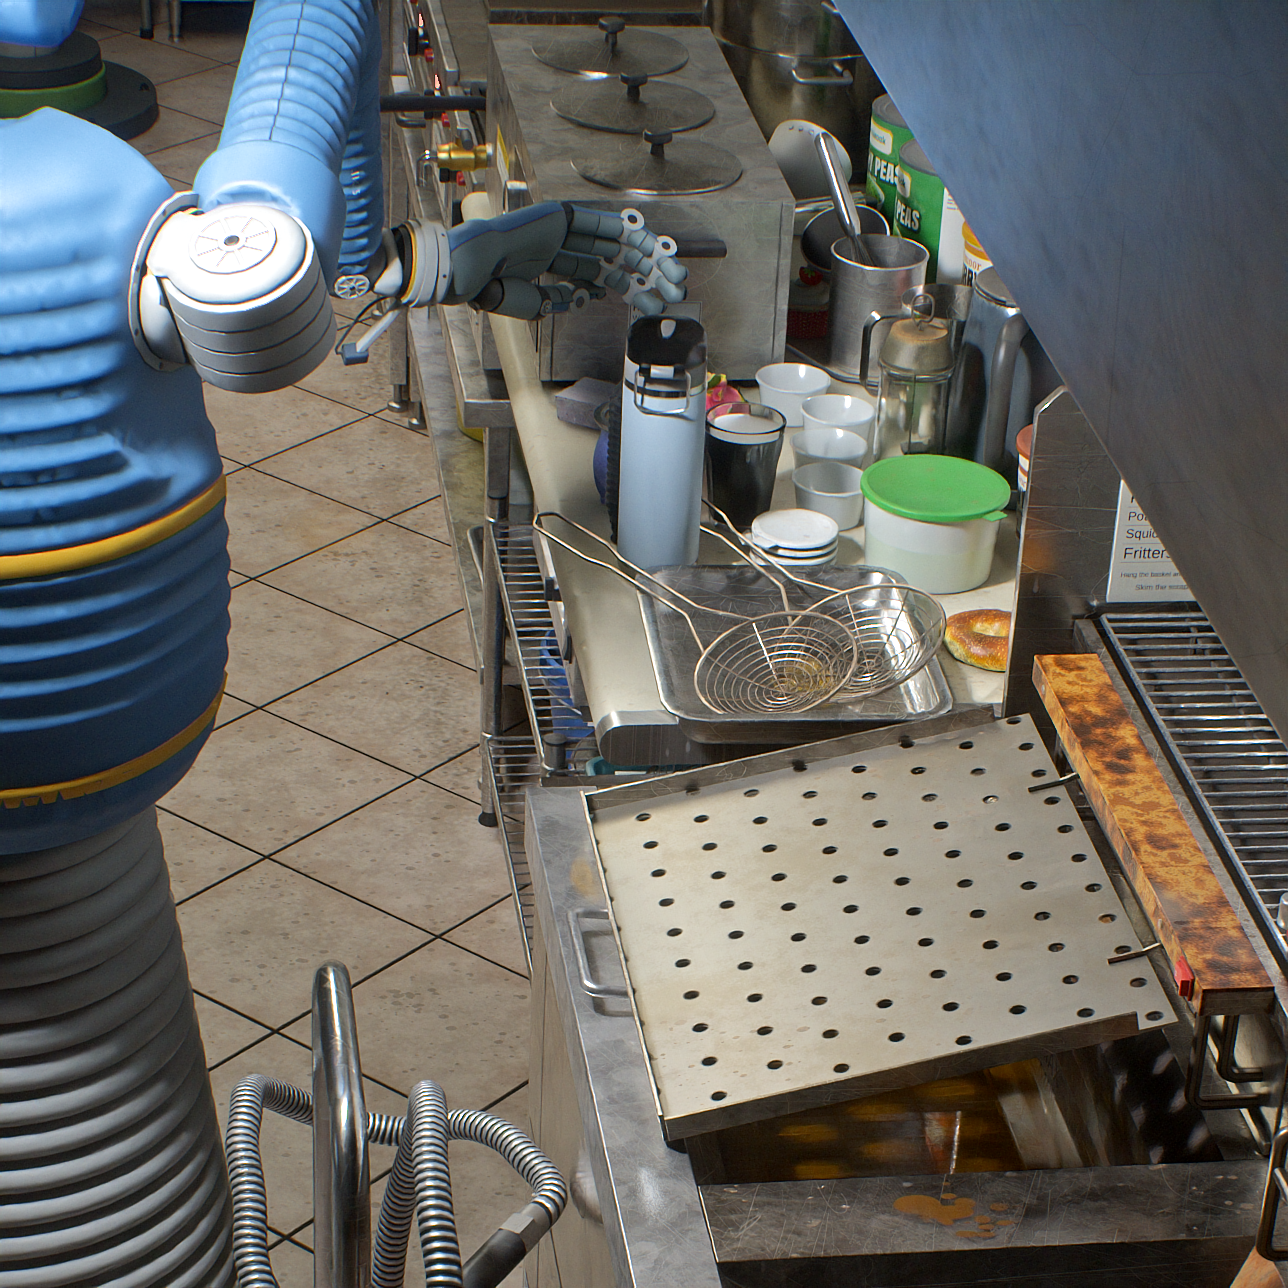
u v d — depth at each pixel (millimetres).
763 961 2717
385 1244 2824
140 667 2902
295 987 4361
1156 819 2688
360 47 2984
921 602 3384
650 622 3218
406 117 5109
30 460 2739
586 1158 2750
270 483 5659
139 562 2848
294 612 5262
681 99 3929
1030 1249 2475
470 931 4503
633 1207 2479
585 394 3703
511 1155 2912
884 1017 2628
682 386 3263
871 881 2790
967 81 645
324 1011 2664
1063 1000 2609
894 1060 2579
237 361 2758
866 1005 2645
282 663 5116
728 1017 2660
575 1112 2814
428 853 4668
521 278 3580
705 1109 2536
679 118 3880
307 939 4461
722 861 2851
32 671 2838
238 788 4787
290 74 2891
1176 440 522
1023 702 3041
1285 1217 2525
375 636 5210
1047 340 594
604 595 3354
